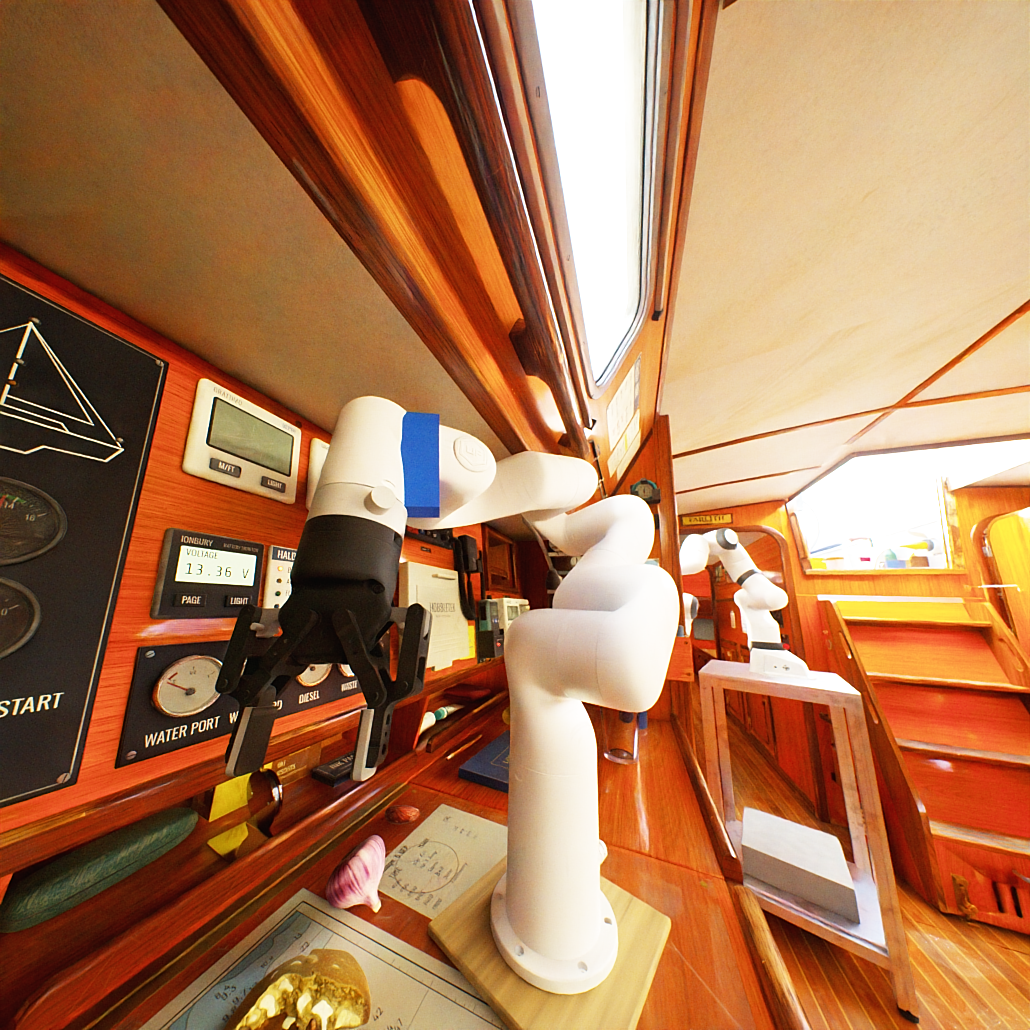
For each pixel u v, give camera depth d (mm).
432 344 305
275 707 218
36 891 307
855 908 1058
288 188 194
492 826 468
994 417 1220
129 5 135
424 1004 259
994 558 1726
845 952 1101
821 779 1828
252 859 364
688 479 1734
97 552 241
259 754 204
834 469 1649
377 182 201
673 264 602
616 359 618
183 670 274
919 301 758
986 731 1476
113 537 250
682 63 350
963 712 1529
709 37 372
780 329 809
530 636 344
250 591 328
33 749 202
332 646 214
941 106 454
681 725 844
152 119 167
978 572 1761
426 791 548
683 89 370
